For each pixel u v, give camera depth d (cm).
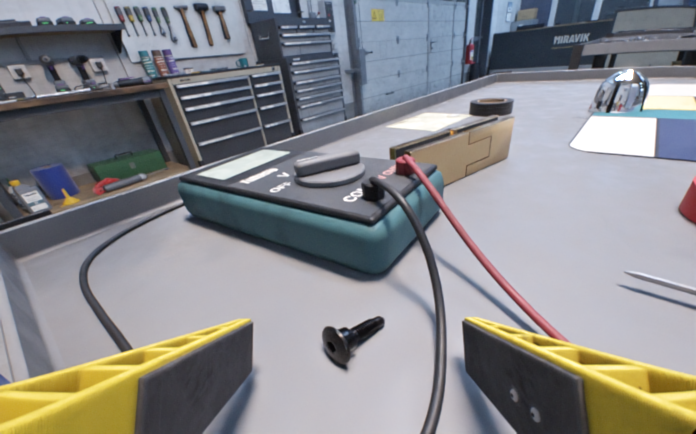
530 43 674.6
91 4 207.3
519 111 44.4
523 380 6.1
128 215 23.7
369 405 9.5
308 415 9.4
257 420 9.4
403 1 439.0
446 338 10.7
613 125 33.1
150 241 20.4
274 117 282.5
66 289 16.5
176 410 5.7
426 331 11.8
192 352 6.4
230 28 275.7
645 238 15.4
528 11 769.0
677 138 27.5
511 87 66.2
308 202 15.3
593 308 11.9
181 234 20.9
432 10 499.2
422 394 9.6
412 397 9.6
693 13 433.9
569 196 20.2
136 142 249.2
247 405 9.9
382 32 424.2
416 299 13.3
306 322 12.8
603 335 10.8
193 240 20.0
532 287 13.2
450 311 12.5
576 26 615.2
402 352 11.1
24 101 157.9
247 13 279.1
